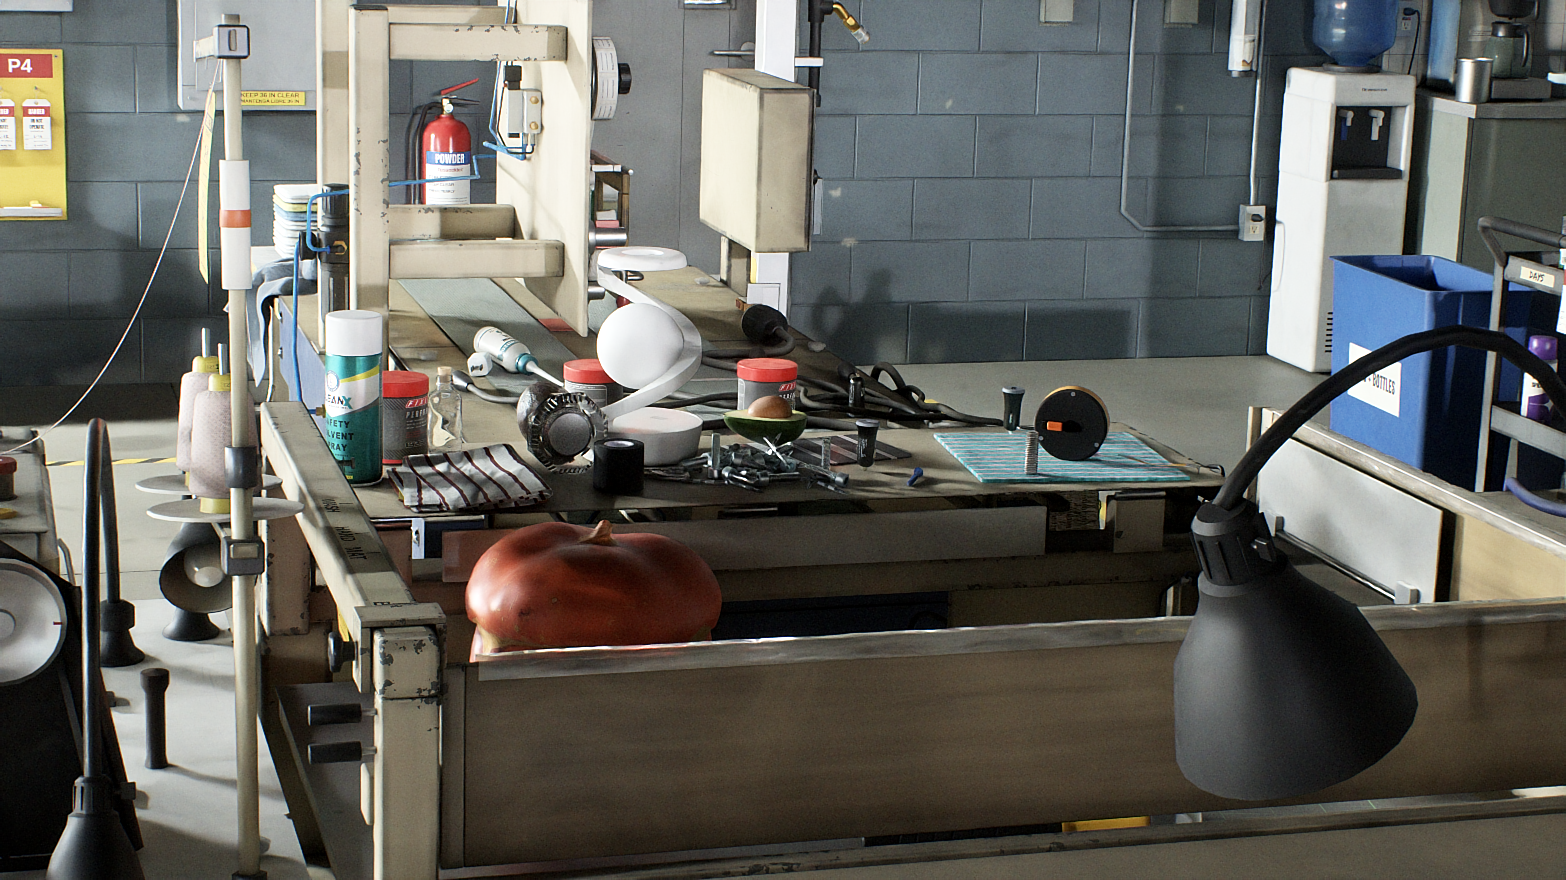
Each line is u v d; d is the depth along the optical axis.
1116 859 2.195
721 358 4.006
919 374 8.804
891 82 8.739
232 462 2.151
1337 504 2.909
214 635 2.932
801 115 4.550
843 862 2.159
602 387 3.404
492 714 2.083
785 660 2.140
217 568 2.683
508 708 2.085
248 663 2.174
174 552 2.658
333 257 4.051
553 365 3.916
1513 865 2.211
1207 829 2.254
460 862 2.101
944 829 2.211
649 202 8.764
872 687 2.166
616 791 2.125
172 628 2.926
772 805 2.164
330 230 4.048
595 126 8.662
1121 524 3.113
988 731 2.203
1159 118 9.022
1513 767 2.350
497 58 3.871
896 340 8.934
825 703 2.158
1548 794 2.631
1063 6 8.799
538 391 3.107
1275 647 1.684
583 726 2.106
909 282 8.903
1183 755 1.745
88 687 2.133
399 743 2.034
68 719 2.288
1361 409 6.293
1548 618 2.326
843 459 3.197
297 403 2.821
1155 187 9.071
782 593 3.032
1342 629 1.698
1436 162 8.878
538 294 4.157
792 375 3.457
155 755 2.522
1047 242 9.007
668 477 3.069
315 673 2.923
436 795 2.051
